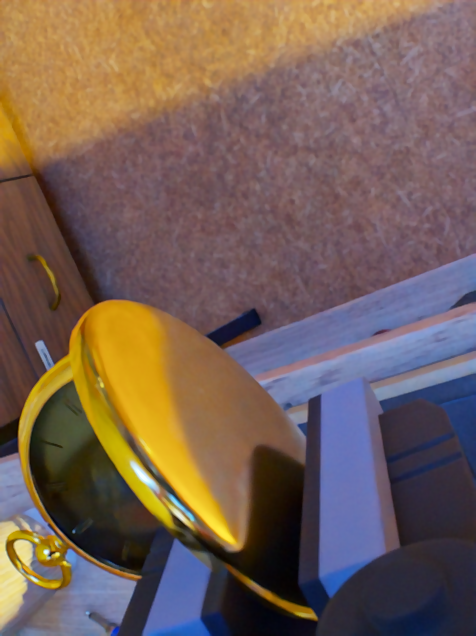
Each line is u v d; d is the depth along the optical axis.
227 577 0.055
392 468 0.066
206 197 1.410
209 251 1.447
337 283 1.303
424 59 1.092
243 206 1.367
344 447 0.066
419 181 1.158
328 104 1.206
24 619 0.585
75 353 0.064
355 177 1.219
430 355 0.382
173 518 0.055
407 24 1.090
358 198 1.228
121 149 1.497
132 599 0.067
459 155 1.108
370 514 0.053
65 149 1.590
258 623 0.057
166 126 1.412
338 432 0.069
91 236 1.627
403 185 1.175
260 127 1.294
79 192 1.606
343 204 1.248
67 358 0.099
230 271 1.432
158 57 1.373
